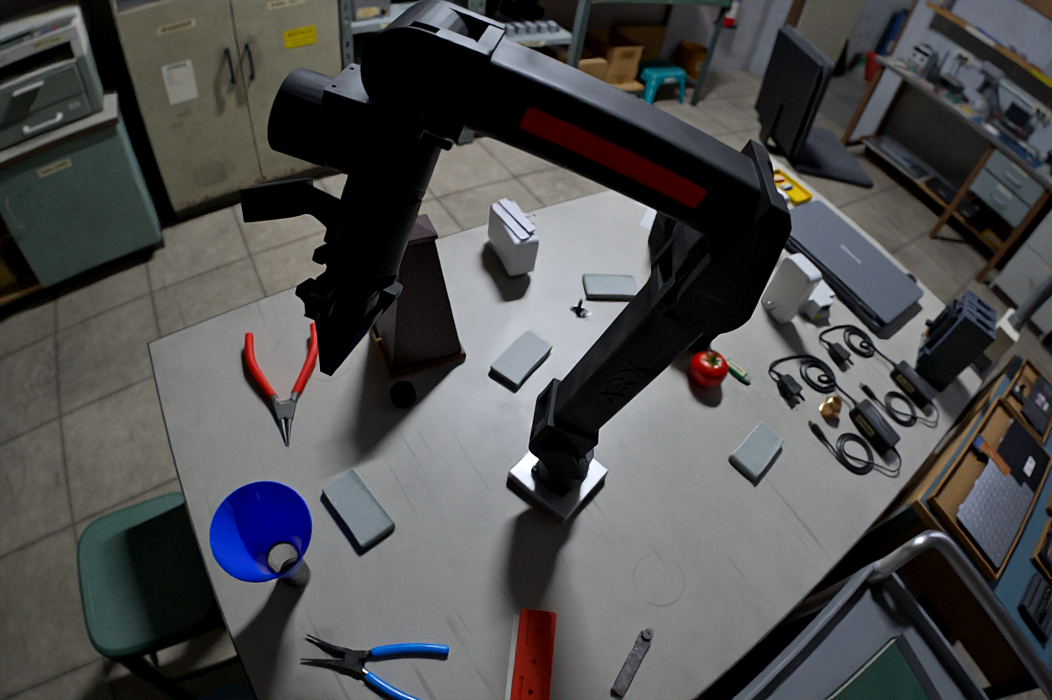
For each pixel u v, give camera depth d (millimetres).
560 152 314
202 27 1452
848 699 492
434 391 748
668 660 567
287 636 530
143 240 1733
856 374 878
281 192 352
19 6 1252
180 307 1714
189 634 762
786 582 637
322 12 1656
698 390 808
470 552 620
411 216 369
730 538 667
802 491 722
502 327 833
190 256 1866
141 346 1596
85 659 1022
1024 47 2102
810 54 1689
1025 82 2195
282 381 724
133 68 1406
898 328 977
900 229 2710
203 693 1048
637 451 731
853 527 694
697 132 325
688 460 732
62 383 1465
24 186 1301
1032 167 2021
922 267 2509
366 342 783
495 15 2319
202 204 1992
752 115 3272
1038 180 2024
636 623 590
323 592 566
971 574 527
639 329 428
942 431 827
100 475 1315
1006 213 2251
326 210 377
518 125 304
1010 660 581
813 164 1981
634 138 299
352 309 363
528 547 632
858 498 725
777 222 306
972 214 2759
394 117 299
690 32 3265
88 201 1492
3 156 1204
